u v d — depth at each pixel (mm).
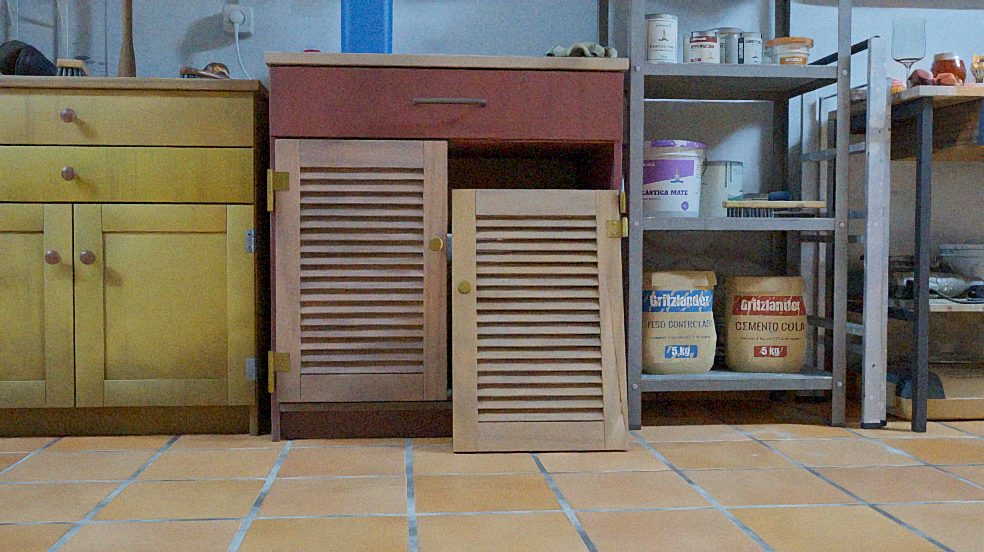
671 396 2712
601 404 2071
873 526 1533
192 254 2169
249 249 2173
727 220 2291
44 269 2138
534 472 1879
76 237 2141
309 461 1962
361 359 2132
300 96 2100
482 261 2120
